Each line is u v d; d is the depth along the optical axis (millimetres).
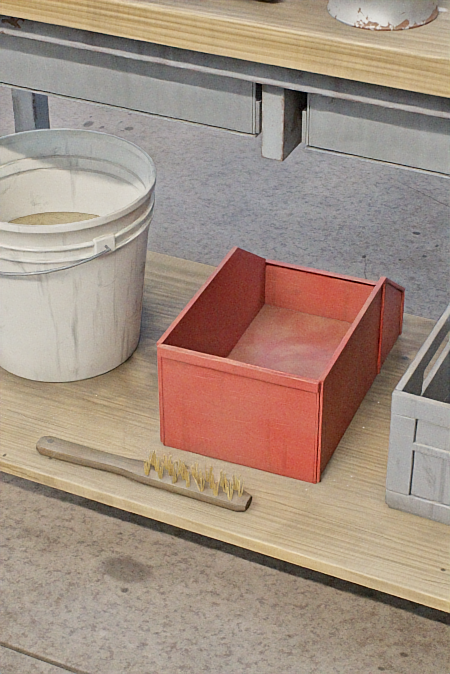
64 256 1807
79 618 1886
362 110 1388
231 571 1958
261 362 1970
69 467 1793
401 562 1651
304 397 1697
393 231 2707
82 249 1808
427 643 1848
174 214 2763
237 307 1977
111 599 1915
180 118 1484
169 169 2914
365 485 1763
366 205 2789
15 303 1864
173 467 1732
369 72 1268
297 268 2034
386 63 1256
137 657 1830
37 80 1538
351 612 1894
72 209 2039
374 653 1834
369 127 1394
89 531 2025
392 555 1661
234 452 1785
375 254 2639
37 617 1888
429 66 1240
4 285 1851
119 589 1930
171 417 1794
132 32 1352
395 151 1395
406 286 2549
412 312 2480
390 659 1826
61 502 2076
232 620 1882
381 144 1398
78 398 1911
